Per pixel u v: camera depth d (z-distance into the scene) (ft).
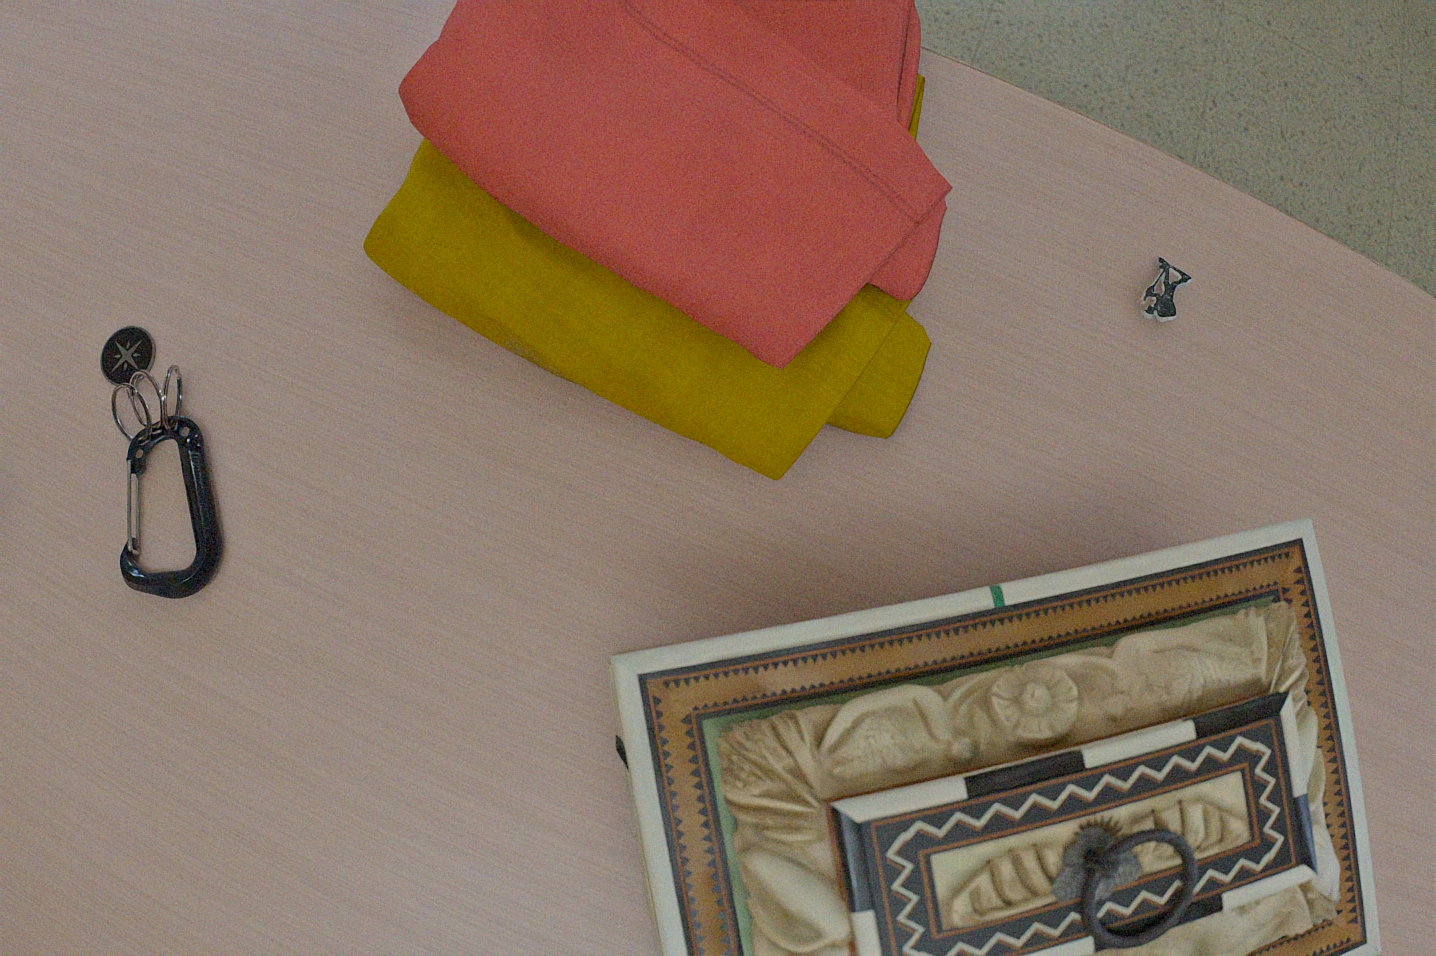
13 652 1.235
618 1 1.360
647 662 0.887
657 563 1.287
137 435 1.287
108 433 1.308
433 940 1.175
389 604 1.267
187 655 1.245
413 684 1.246
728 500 1.307
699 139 1.268
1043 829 0.741
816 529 1.301
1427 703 1.260
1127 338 1.369
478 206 1.283
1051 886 0.727
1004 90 1.453
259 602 1.263
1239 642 0.838
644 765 0.867
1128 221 1.410
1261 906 0.775
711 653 0.890
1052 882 0.732
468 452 1.313
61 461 1.297
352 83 1.433
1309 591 0.911
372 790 1.215
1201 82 4.219
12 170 1.399
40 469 1.294
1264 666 0.819
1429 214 4.122
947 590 1.287
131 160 1.402
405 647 1.256
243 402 1.321
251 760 1.218
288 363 1.335
